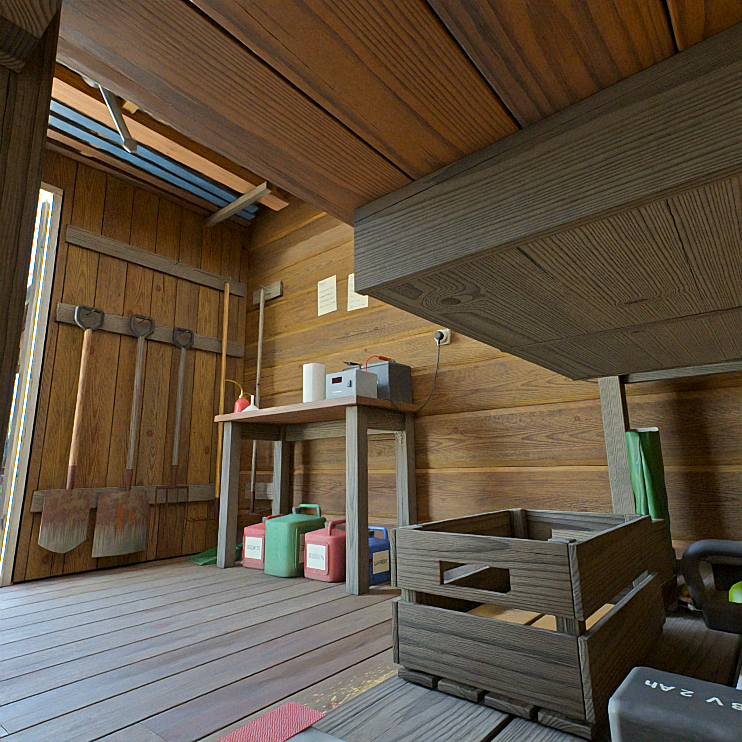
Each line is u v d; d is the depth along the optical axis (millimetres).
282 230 3220
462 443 2117
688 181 444
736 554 616
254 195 2834
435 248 617
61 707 1016
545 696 506
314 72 480
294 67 474
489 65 476
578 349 1071
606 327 907
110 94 593
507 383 2021
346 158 610
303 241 3056
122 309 2698
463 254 588
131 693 1067
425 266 623
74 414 2442
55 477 2342
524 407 1968
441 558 603
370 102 519
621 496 1547
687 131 451
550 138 537
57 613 1700
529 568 534
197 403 2964
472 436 2091
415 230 643
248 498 2987
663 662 671
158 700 1030
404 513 2164
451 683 578
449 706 549
